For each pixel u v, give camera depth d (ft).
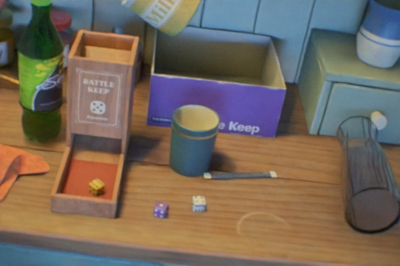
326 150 3.150
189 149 2.709
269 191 2.800
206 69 3.629
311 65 3.390
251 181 2.845
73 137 2.781
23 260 2.566
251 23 3.491
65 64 3.387
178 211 2.601
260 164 2.968
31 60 2.558
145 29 3.574
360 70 3.107
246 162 2.966
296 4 3.417
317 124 3.221
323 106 3.155
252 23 3.491
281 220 2.642
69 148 2.714
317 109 3.166
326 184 2.905
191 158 2.738
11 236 2.387
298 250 2.497
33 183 2.616
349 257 2.499
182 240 2.457
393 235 2.651
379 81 3.061
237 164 2.942
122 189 2.670
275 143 3.139
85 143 2.809
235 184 2.810
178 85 2.980
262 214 2.658
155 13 2.784
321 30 3.476
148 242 2.420
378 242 2.600
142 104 3.281
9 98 3.148
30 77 2.608
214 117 2.791
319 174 2.965
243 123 3.118
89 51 2.701
